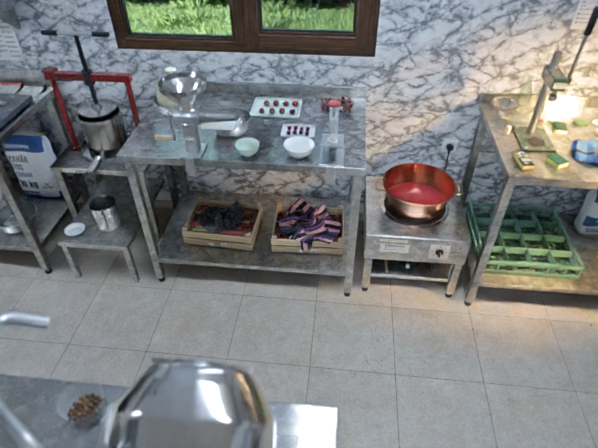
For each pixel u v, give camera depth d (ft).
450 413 7.197
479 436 6.929
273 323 8.496
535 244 9.015
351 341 8.190
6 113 8.089
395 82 8.463
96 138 8.528
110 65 8.863
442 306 8.747
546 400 7.339
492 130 7.729
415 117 8.852
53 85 8.304
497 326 8.396
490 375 7.673
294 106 8.405
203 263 8.781
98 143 8.596
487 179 9.542
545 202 9.740
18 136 9.364
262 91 8.766
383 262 9.063
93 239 8.762
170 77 6.812
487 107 8.325
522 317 8.539
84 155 8.909
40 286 9.218
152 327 8.457
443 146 9.110
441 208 8.122
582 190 9.460
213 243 8.979
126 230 8.941
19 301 8.939
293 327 8.425
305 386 7.559
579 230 9.189
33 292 9.104
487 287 9.082
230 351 8.064
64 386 4.351
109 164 8.743
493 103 8.085
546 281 8.309
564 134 7.612
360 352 8.022
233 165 7.163
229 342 8.200
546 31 7.639
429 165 8.739
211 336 8.298
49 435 4.009
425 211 8.016
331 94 8.652
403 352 8.015
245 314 8.654
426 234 8.101
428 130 8.993
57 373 7.780
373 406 7.295
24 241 9.127
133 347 8.144
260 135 7.685
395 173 8.786
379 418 7.150
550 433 6.952
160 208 10.997
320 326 8.435
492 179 9.529
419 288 9.081
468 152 9.199
